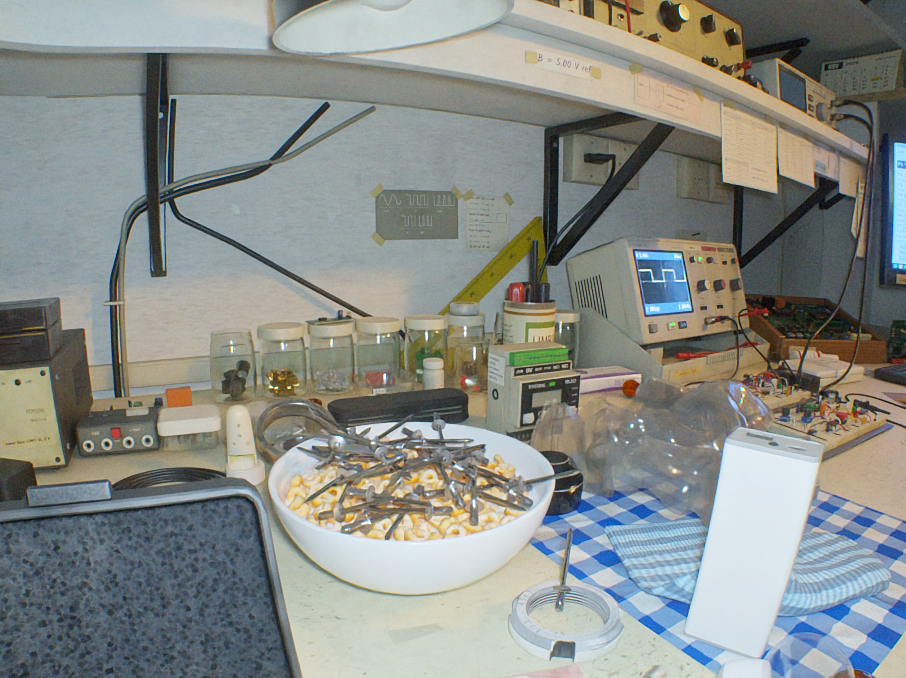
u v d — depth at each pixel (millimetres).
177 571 149
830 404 566
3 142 511
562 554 322
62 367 414
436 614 266
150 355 656
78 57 416
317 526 239
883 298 1392
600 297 800
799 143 699
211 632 152
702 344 970
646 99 528
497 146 854
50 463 381
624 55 494
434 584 246
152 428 452
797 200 1349
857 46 930
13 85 461
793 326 922
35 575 128
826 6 789
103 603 137
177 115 617
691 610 233
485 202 860
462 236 852
